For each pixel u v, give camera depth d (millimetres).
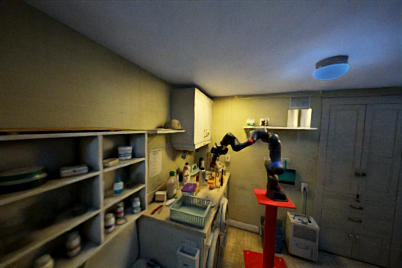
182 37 761
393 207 1589
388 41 756
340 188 1746
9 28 526
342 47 821
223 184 1785
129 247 1068
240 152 2167
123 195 850
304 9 565
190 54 940
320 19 614
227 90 1855
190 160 2280
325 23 637
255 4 546
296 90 1780
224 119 2225
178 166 1885
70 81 711
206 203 1234
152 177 1369
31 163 591
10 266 549
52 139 651
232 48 857
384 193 1608
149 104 1283
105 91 886
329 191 1787
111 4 561
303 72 1202
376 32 689
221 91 1915
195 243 990
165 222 1079
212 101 2244
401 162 1546
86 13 610
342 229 1762
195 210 1218
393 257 1612
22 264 579
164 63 1086
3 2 511
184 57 983
